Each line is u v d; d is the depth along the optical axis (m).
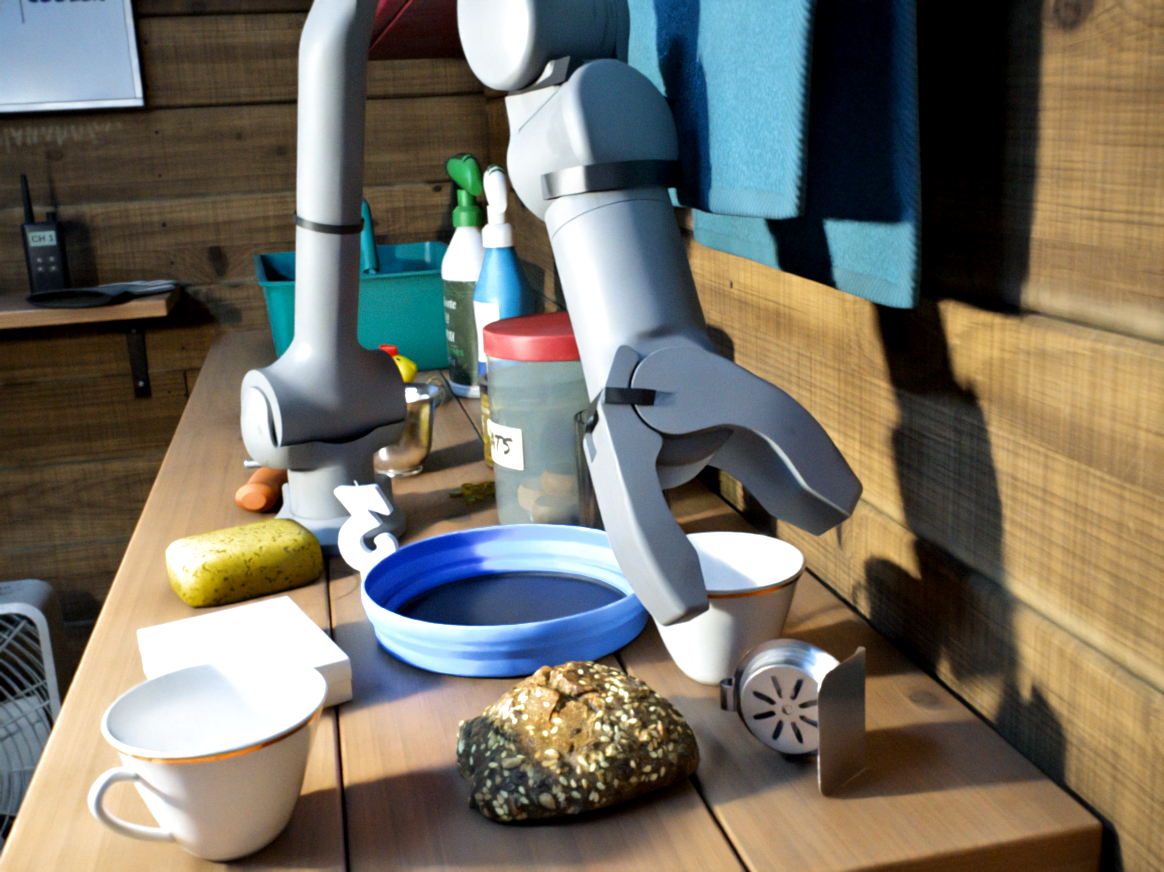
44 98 1.909
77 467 2.054
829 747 0.553
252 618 0.732
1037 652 0.576
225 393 1.519
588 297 0.604
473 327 1.390
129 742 0.535
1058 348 0.536
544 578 0.835
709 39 0.619
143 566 0.910
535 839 0.536
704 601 0.562
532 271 1.784
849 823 0.536
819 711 0.543
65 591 2.096
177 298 1.966
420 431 1.093
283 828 0.541
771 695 0.578
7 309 1.788
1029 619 0.583
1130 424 0.493
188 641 0.703
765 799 0.558
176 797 0.503
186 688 0.569
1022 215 0.553
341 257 0.870
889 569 0.722
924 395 0.659
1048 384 0.546
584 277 0.606
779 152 0.538
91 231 1.979
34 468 2.043
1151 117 0.464
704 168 0.627
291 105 2.002
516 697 0.590
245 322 2.061
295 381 0.892
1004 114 0.559
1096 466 0.517
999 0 0.560
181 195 1.997
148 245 2.002
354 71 0.820
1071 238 0.519
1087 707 0.541
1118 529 0.507
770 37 0.543
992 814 0.537
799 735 0.586
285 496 0.987
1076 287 0.519
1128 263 0.485
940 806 0.545
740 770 0.584
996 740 0.599
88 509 2.073
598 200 0.606
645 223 0.605
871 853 0.514
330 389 0.901
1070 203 0.518
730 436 0.593
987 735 0.604
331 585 0.853
